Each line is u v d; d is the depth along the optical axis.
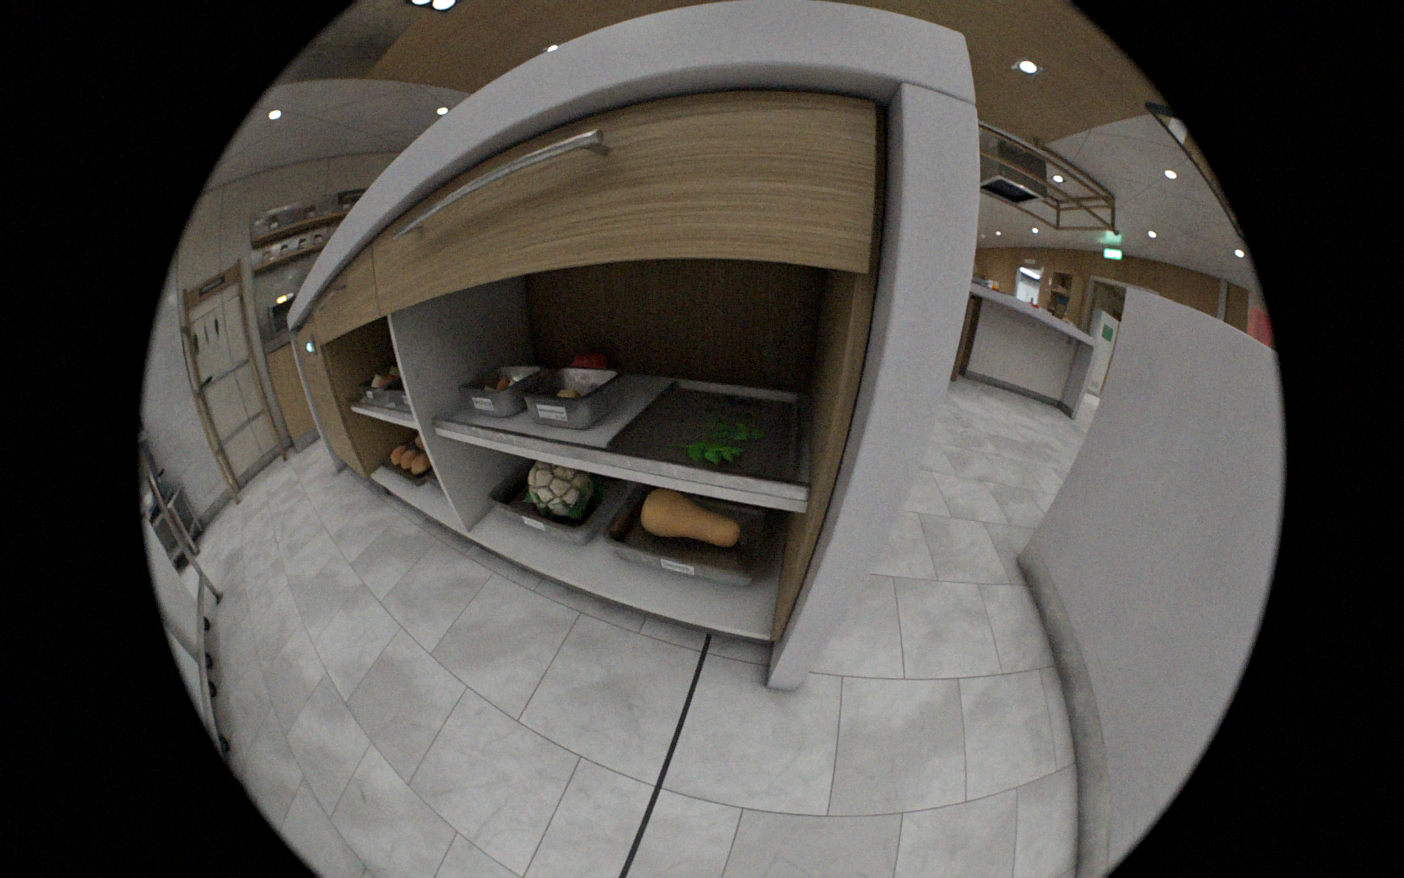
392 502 0.897
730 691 0.537
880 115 0.141
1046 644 0.478
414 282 0.304
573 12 0.505
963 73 0.068
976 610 0.633
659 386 0.708
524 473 0.814
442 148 0.169
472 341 0.600
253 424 0.748
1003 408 1.988
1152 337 0.219
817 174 0.174
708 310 0.656
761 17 0.084
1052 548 0.585
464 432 0.512
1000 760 0.288
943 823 0.224
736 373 0.714
